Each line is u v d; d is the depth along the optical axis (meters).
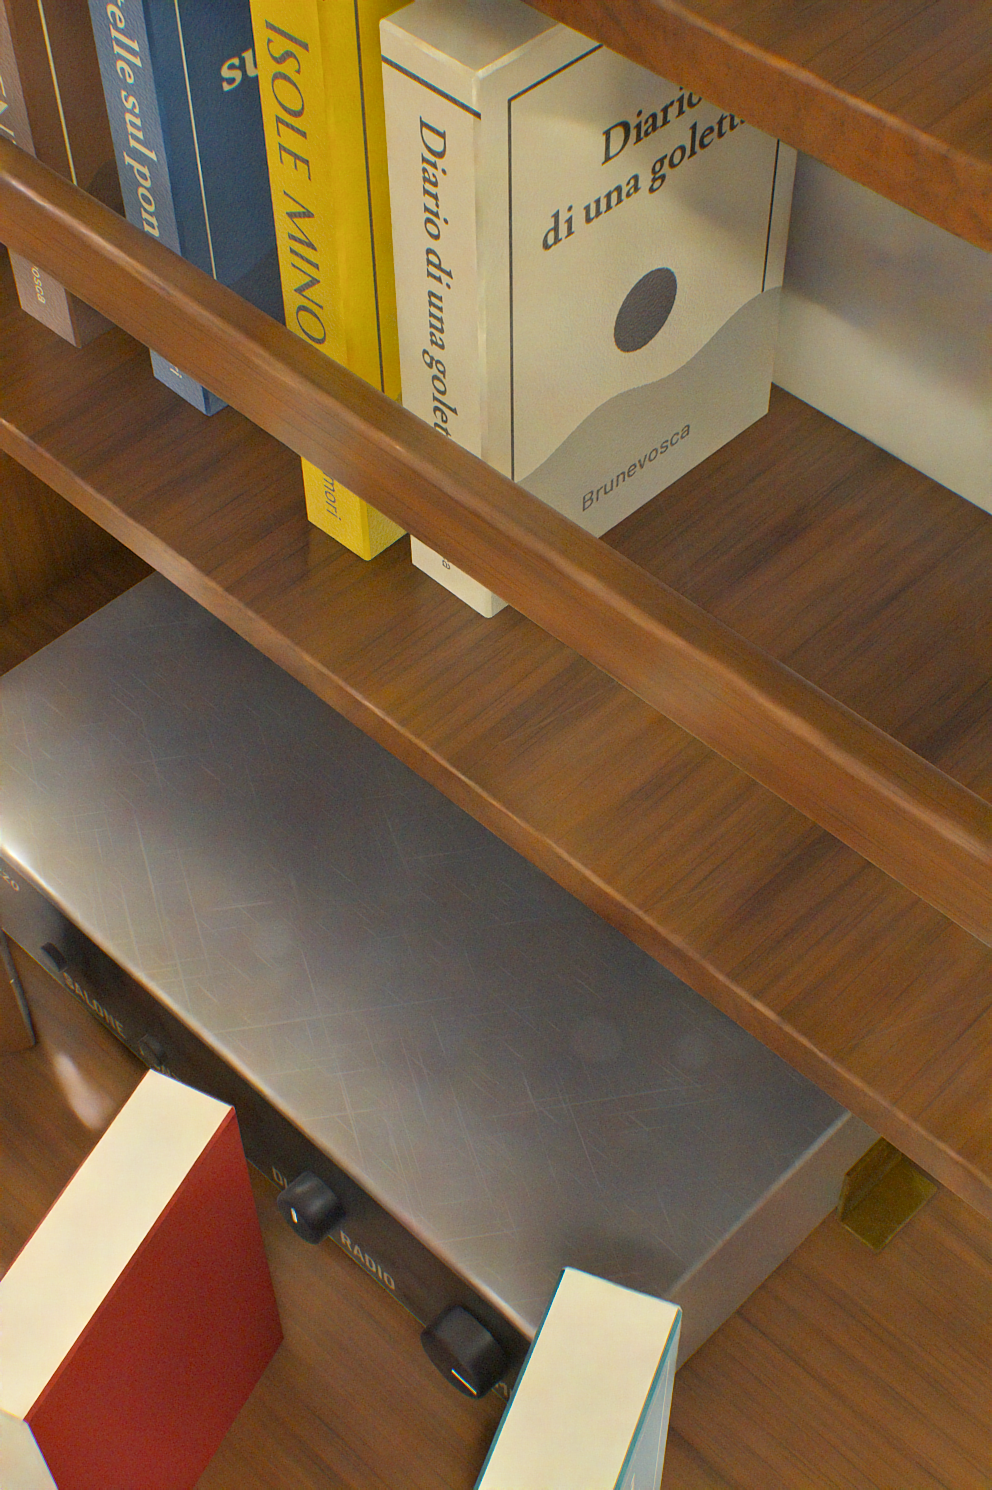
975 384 0.727
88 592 1.115
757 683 0.563
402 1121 0.815
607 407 0.705
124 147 0.720
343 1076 0.828
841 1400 0.844
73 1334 0.670
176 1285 0.728
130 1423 0.735
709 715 0.580
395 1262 0.828
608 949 0.862
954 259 0.701
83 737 0.933
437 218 0.614
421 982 0.854
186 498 0.766
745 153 0.679
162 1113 0.718
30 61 0.722
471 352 0.641
